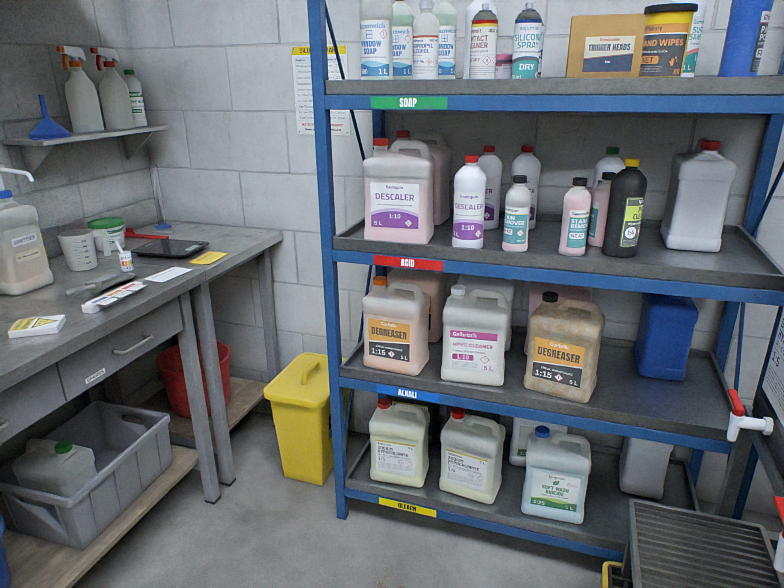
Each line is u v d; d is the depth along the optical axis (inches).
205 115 84.52
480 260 57.89
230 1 76.93
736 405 45.88
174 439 84.90
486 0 59.28
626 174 54.85
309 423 79.52
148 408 90.41
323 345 92.65
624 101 48.39
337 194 82.03
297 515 78.78
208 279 70.56
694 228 58.36
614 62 56.96
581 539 66.13
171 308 67.42
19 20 67.83
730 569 49.98
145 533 75.99
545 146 70.30
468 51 61.13
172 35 81.60
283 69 77.92
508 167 72.69
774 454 43.87
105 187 82.92
